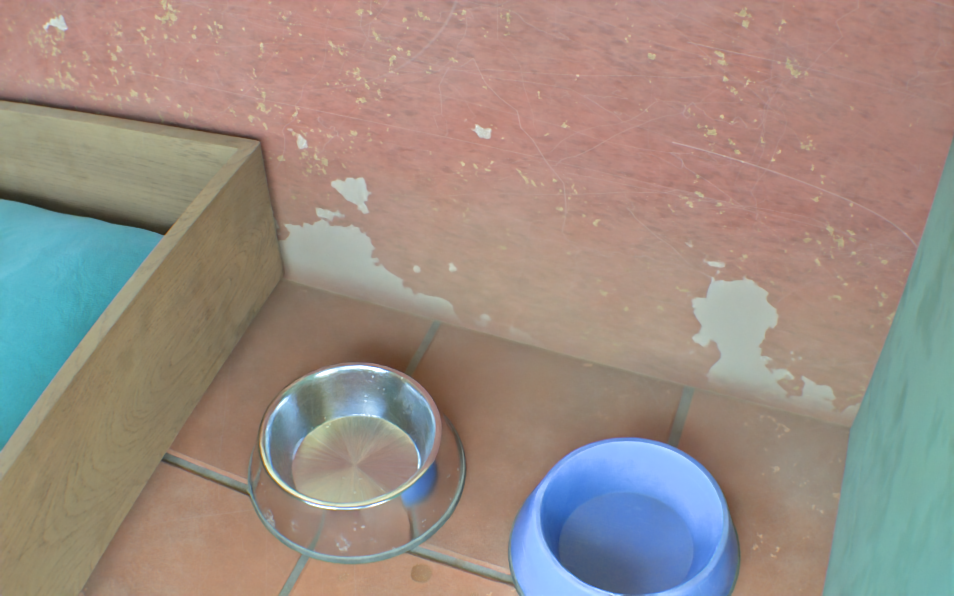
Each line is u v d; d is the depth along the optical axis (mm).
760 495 791
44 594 633
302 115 830
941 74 588
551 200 794
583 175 765
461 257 874
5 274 812
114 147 893
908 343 640
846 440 830
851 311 752
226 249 828
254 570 742
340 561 745
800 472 807
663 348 858
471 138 781
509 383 889
